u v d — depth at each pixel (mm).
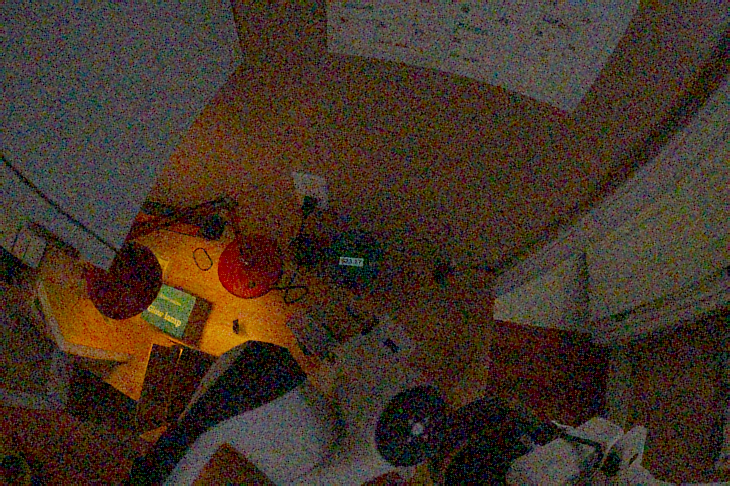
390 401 192
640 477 147
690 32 104
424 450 186
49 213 119
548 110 288
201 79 247
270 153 491
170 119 224
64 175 125
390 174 481
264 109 394
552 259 582
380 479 512
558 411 1230
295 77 334
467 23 223
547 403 1252
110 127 156
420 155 424
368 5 228
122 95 157
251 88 359
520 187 429
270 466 184
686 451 492
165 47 179
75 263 652
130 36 137
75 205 141
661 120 220
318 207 624
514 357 1361
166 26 168
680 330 862
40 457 729
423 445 188
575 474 220
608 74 212
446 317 681
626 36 162
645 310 1035
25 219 101
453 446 329
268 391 194
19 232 518
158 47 171
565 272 1588
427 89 315
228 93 371
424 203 536
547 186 407
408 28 244
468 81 290
